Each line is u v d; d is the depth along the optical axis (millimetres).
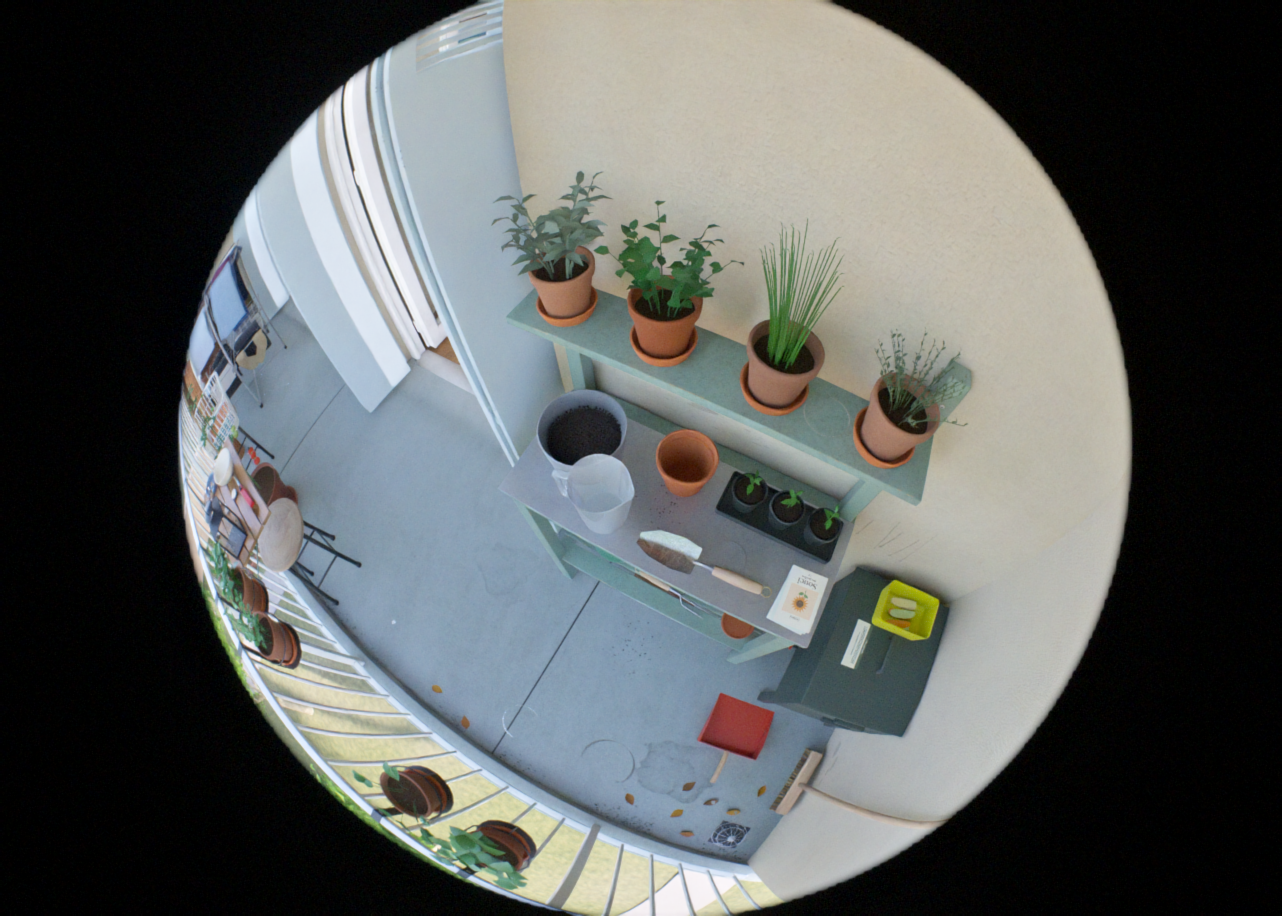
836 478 952
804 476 1009
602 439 983
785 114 419
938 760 655
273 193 857
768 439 970
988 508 745
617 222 694
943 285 489
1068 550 597
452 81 438
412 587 1635
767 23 305
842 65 317
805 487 1010
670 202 616
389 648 1495
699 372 685
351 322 1660
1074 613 461
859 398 667
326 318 1515
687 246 671
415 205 545
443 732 1295
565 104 529
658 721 1421
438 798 573
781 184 507
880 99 333
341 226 1404
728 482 989
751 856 1089
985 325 489
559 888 514
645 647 1562
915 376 634
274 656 641
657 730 1403
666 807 1239
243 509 947
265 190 783
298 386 2163
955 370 547
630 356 699
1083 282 302
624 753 1355
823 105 383
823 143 428
